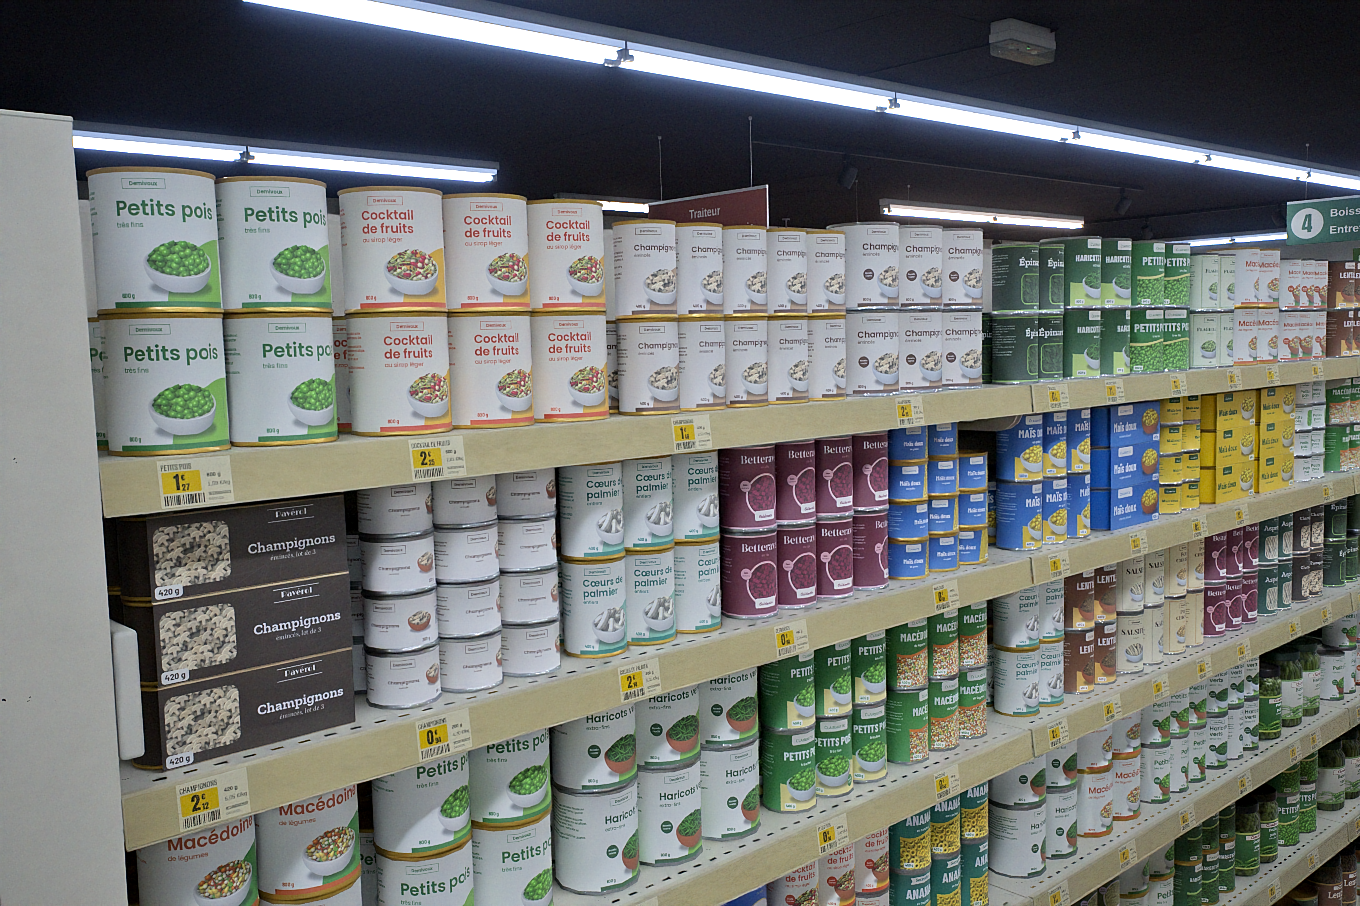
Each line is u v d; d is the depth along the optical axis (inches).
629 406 54.23
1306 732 103.81
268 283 41.67
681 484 55.99
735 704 58.36
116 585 41.78
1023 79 210.52
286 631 42.56
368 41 172.05
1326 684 112.53
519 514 49.37
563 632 54.79
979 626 72.07
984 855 73.61
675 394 54.53
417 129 241.94
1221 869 97.77
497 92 208.60
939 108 218.09
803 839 59.79
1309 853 105.06
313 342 42.68
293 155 252.21
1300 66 207.96
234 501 39.46
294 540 42.64
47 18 157.29
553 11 158.87
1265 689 101.93
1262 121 263.09
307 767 41.79
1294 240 301.70
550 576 50.32
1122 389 79.10
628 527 54.24
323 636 43.51
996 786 77.78
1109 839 83.26
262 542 41.86
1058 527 77.51
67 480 33.43
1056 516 77.36
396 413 45.43
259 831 43.91
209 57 179.46
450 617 47.81
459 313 47.81
